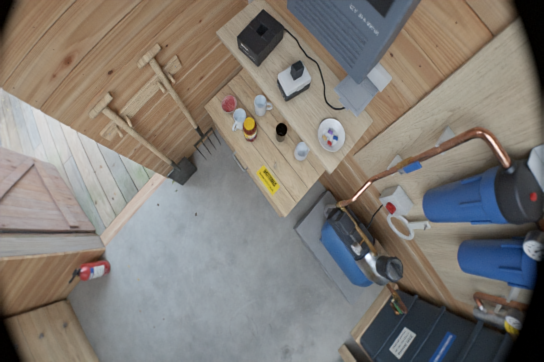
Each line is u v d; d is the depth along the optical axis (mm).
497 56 322
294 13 611
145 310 1584
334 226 1144
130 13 681
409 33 483
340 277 1479
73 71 644
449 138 502
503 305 536
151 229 1697
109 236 1685
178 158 1670
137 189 1766
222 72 1367
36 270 1068
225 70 1377
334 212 1147
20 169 1285
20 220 1029
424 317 1087
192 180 1767
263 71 825
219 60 1261
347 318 1573
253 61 820
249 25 792
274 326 1569
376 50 457
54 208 1391
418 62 508
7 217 951
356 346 1533
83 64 660
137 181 1768
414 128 621
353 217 1116
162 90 961
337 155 765
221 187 1756
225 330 1564
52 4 468
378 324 1375
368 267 1068
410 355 980
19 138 1855
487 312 626
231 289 1618
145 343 1537
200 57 1121
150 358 1517
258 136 1347
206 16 958
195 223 1706
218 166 1787
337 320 1572
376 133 831
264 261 1655
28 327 1106
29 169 1405
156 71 898
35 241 1059
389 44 493
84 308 1574
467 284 773
